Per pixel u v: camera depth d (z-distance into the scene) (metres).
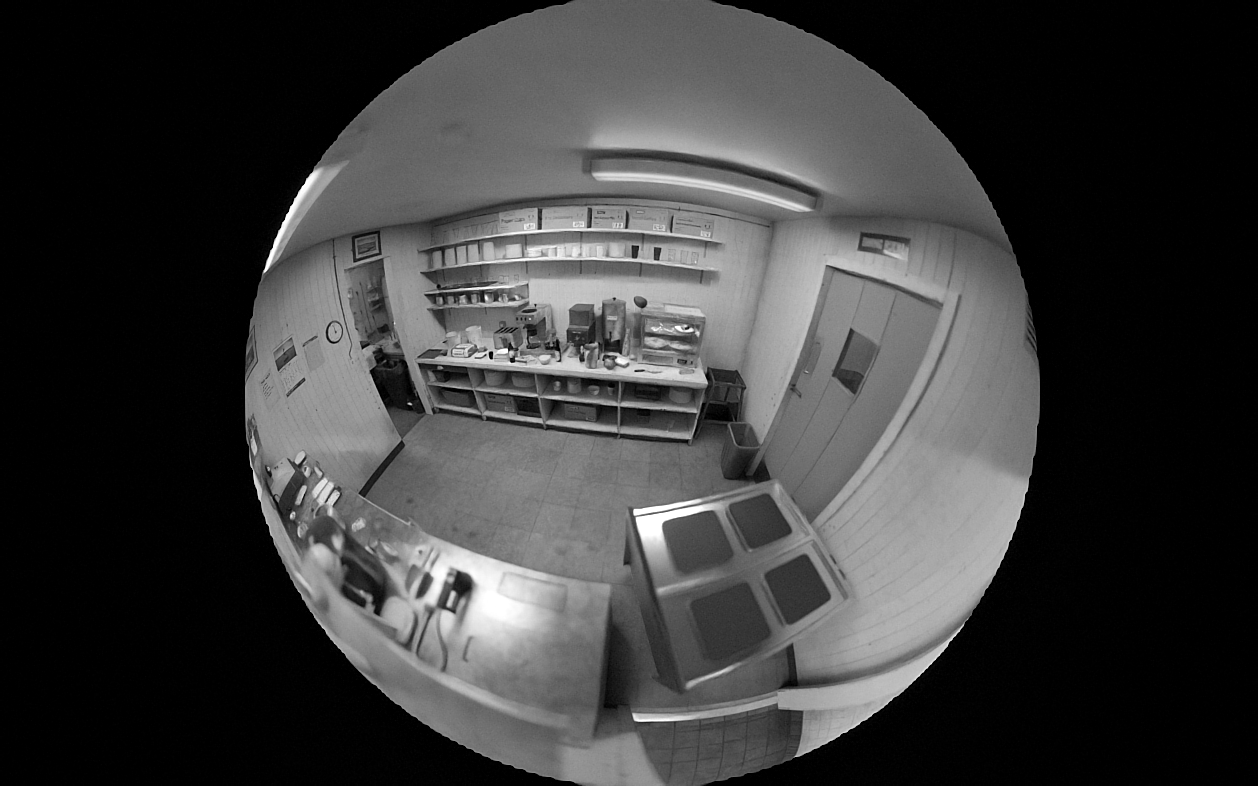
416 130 0.282
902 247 0.669
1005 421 0.212
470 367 2.342
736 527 1.056
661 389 2.795
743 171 0.891
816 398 1.520
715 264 2.305
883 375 0.931
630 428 2.752
